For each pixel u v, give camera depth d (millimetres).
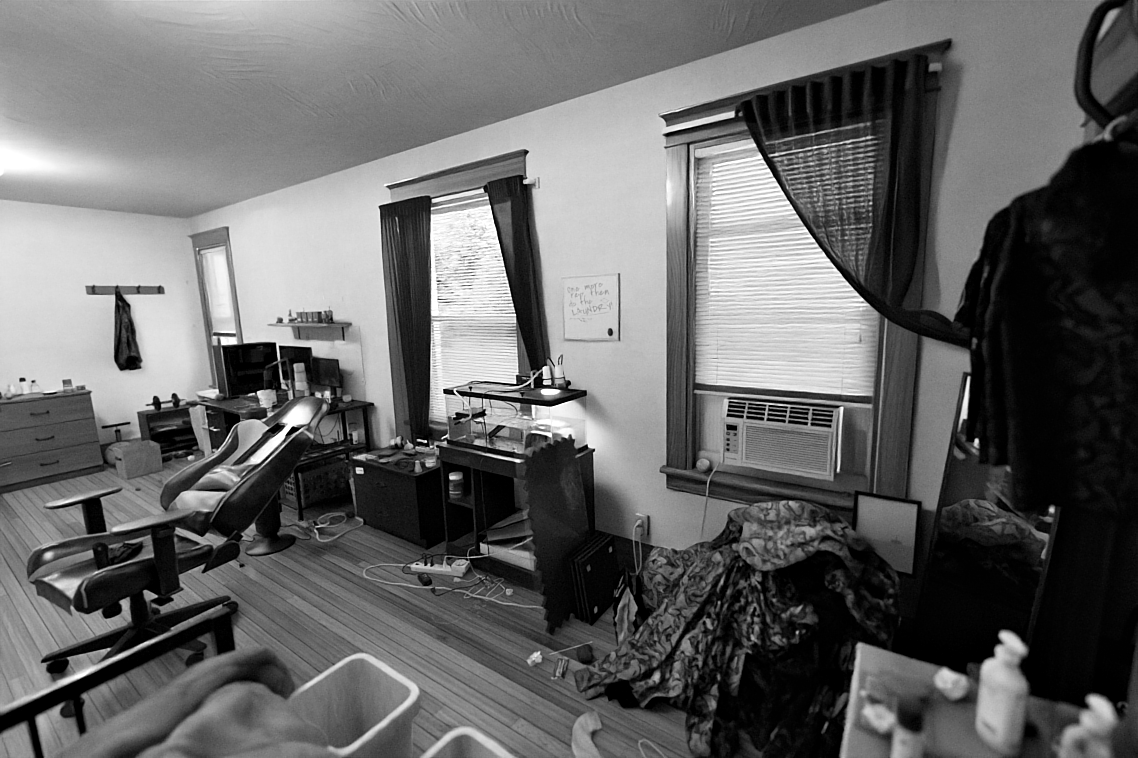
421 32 1870
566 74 2250
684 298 2318
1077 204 962
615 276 2519
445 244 3239
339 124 2787
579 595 2305
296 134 2927
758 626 1698
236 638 2259
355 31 1851
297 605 2497
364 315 3827
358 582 2690
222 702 1109
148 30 1807
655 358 2468
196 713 1076
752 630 1704
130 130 2789
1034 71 1571
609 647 2132
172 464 4866
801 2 1746
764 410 2173
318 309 4194
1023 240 1134
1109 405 1053
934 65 1648
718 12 1794
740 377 2267
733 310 2226
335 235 3896
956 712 1020
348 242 3811
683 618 1880
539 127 2665
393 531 3219
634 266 2462
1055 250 948
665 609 2016
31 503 3956
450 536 2894
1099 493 1093
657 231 2367
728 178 2171
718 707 1745
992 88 1632
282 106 2517
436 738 1712
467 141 2972
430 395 3529
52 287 4642
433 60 2087
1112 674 1550
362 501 3290
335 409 3647
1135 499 1041
